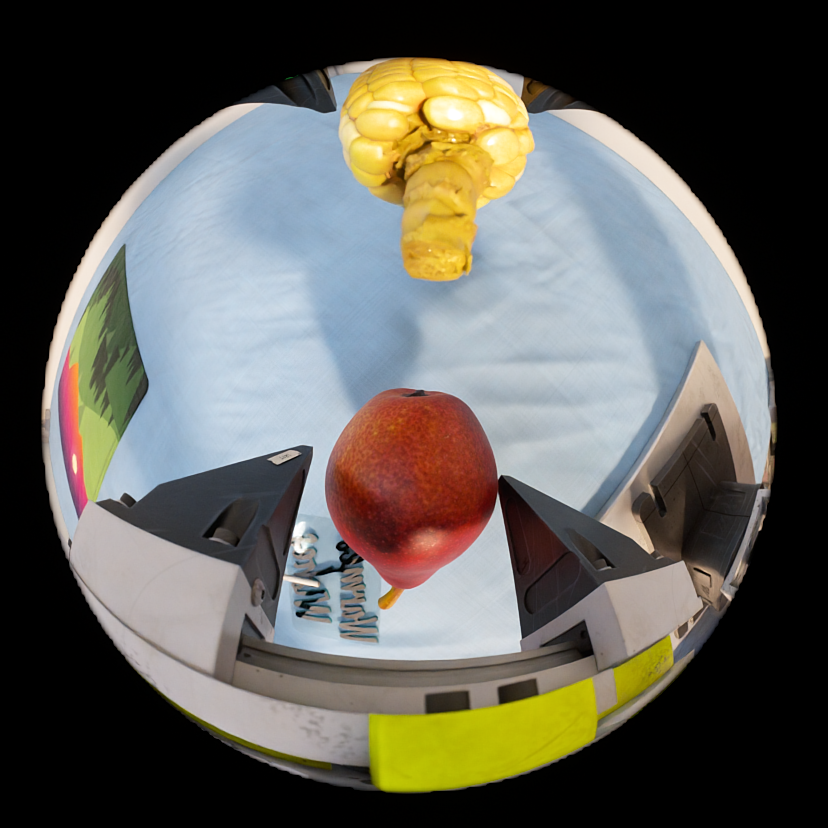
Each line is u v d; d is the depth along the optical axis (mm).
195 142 223
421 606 183
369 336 194
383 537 85
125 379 212
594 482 178
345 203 203
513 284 189
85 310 240
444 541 87
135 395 209
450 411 95
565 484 180
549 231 189
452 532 86
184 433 203
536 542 80
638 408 177
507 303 188
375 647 183
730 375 167
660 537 151
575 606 56
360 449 91
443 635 180
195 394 204
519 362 186
